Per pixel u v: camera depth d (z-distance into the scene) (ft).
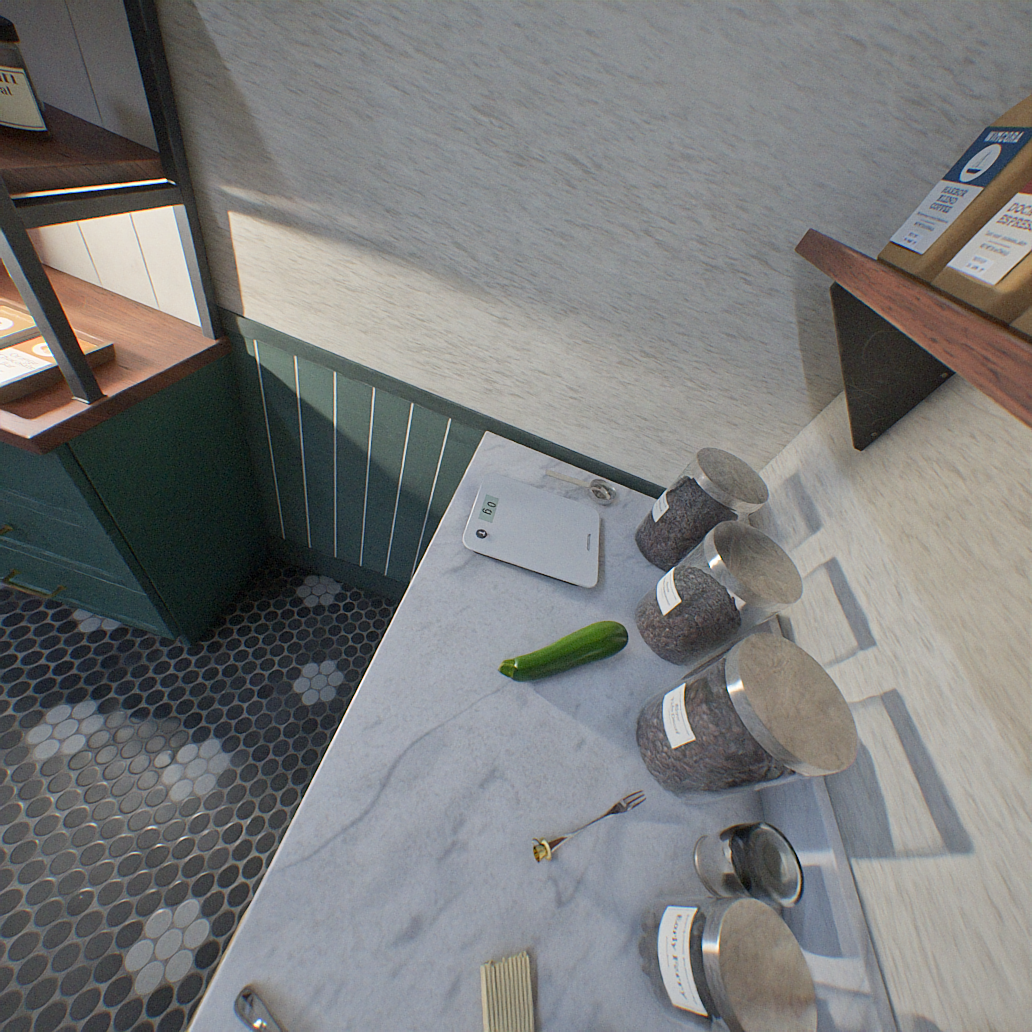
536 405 2.775
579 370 2.551
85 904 2.751
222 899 2.955
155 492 2.776
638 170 1.863
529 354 2.544
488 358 2.614
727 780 1.420
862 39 1.499
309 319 2.672
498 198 2.036
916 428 1.812
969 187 1.361
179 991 2.647
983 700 1.261
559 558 2.187
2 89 1.652
